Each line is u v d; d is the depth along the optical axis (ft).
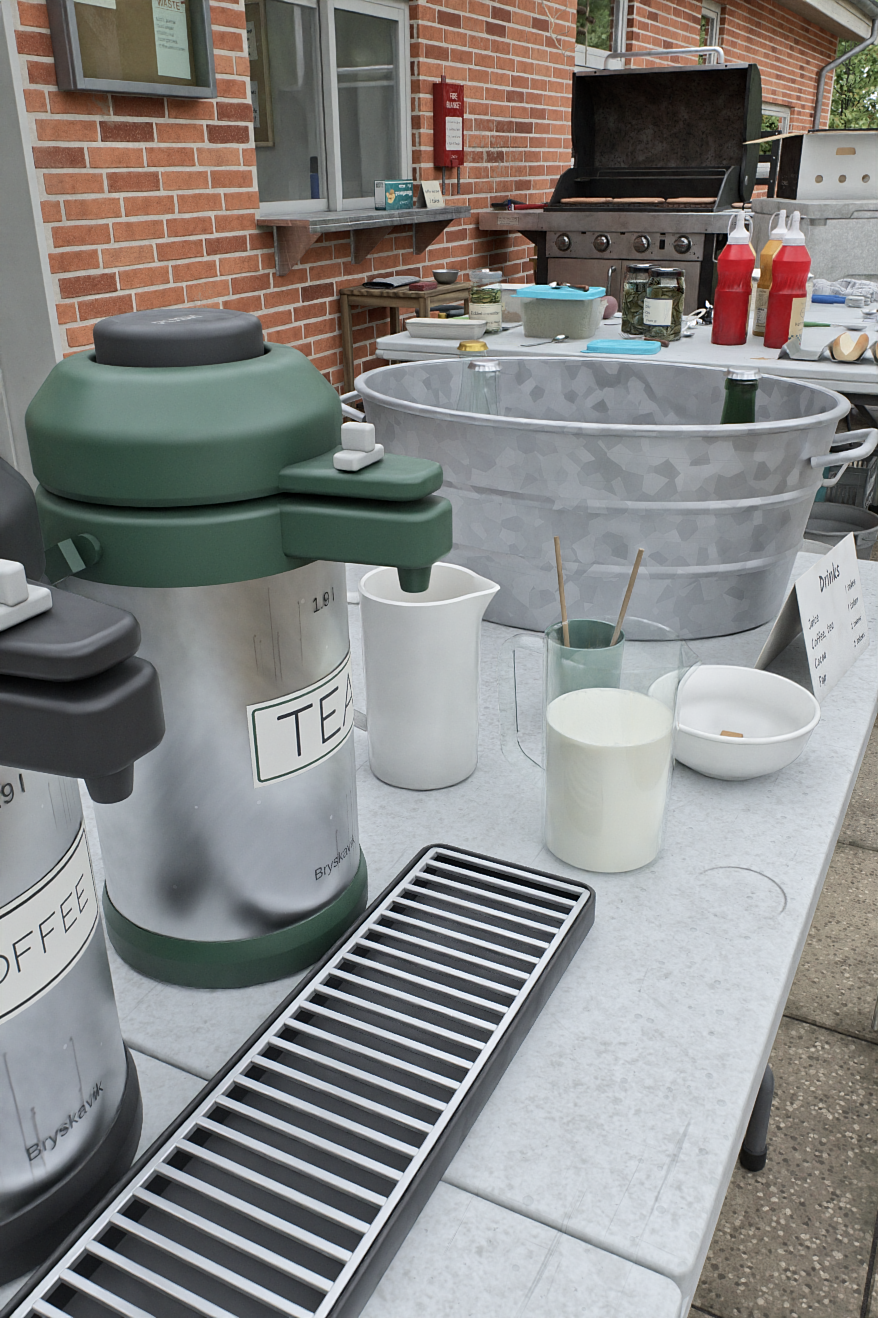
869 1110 4.696
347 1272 1.328
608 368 3.891
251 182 12.115
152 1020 1.829
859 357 7.688
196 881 1.803
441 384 3.934
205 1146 1.575
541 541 3.153
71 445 1.525
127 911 1.902
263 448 1.544
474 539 3.271
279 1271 1.340
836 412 3.023
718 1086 1.683
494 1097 1.669
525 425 2.983
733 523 3.053
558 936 1.899
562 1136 1.600
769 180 20.862
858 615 3.131
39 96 9.406
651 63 22.951
